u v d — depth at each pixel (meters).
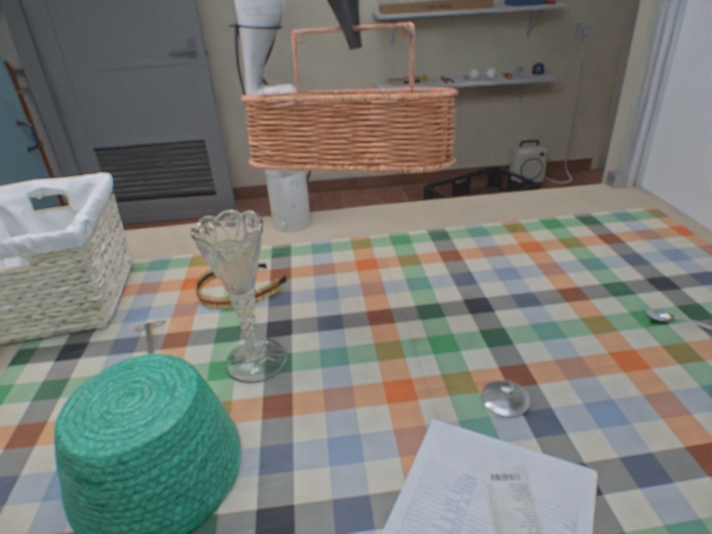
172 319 0.897
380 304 0.902
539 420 0.657
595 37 3.052
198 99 2.775
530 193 1.284
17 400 0.740
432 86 2.895
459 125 3.279
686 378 0.704
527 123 3.312
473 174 3.211
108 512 0.513
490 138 3.345
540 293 0.903
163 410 0.544
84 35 2.569
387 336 0.824
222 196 3.095
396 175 3.419
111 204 0.972
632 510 0.541
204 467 0.557
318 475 0.605
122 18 2.538
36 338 0.870
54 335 0.875
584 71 3.159
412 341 0.809
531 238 1.079
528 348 0.779
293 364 0.778
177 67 2.682
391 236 1.122
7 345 0.858
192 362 0.795
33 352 0.837
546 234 1.091
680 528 0.520
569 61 3.118
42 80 2.704
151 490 0.516
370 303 0.906
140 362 0.622
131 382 0.591
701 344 0.762
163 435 0.519
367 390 0.722
